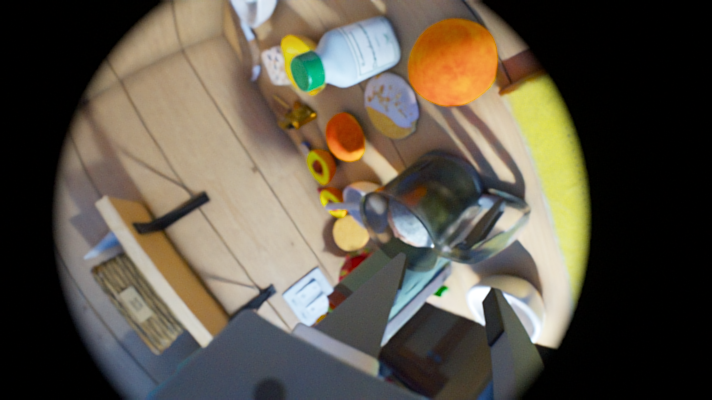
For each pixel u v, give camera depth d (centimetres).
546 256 21.8
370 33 20.2
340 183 51.4
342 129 33.6
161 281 35.1
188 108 51.8
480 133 21.2
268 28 37.9
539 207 20.0
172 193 50.7
